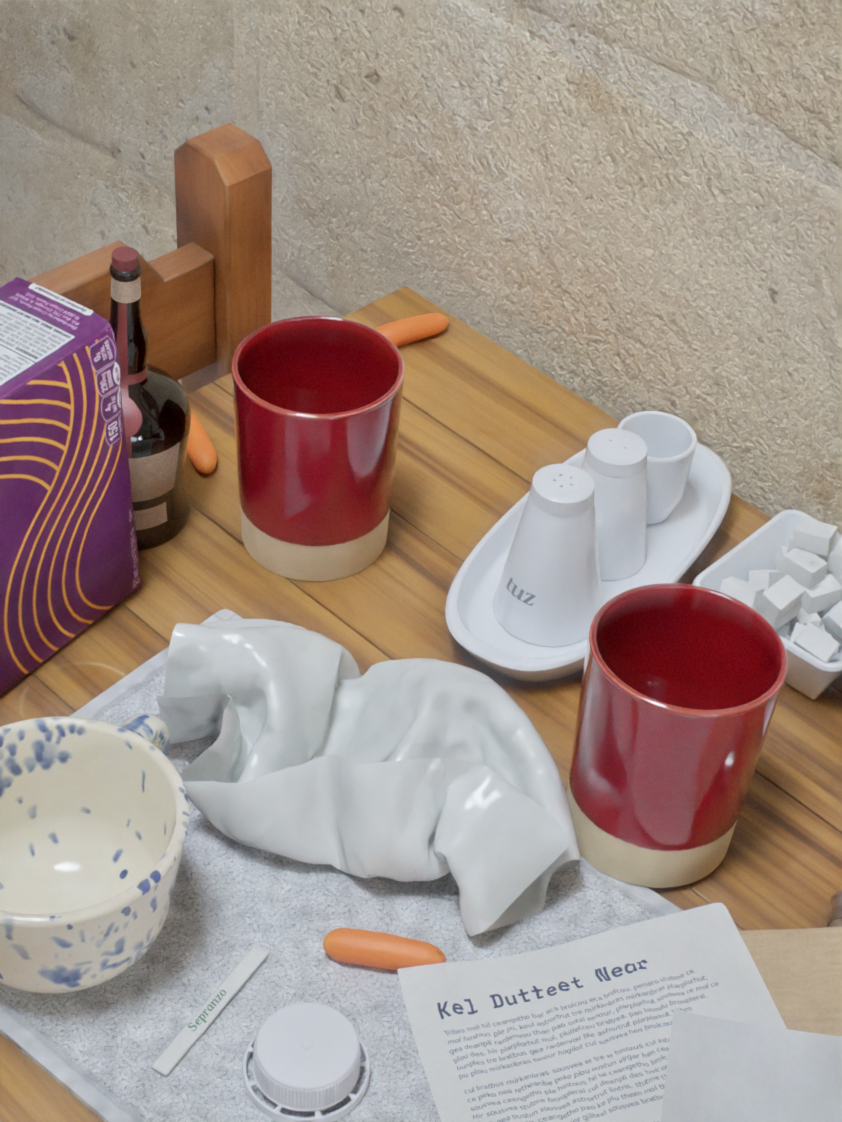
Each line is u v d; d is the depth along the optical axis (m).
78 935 0.788
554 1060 0.832
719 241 1.072
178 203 1.143
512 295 1.213
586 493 0.970
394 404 0.993
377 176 1.256
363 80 1.225
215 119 1.354
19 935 0.783
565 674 0.998
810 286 1.040
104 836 0.879
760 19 0.986
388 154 1.239
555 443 1.140
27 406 0.898
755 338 1.084
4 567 0.929
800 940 0.872
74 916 0.779
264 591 1.037
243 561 1.053
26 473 0.913
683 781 0.857
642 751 0.851
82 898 0.869
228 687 0.921
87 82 1.448
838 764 0.970
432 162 1.212
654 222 1.100
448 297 1.259
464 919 0.866
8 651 0.959
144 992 0.847
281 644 0.923
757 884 0.913
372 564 1.057
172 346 1.152
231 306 1.155
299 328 1.030
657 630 0.907
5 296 0.941
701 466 1.106
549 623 1.003
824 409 1.071
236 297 1.154
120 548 0.993
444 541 1.073
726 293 1.085
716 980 0.860
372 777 0.866
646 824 0.876
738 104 1.022
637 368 1.162
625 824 0.881
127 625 1.014
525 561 0.991
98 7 1.395
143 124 1.419
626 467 1.009
